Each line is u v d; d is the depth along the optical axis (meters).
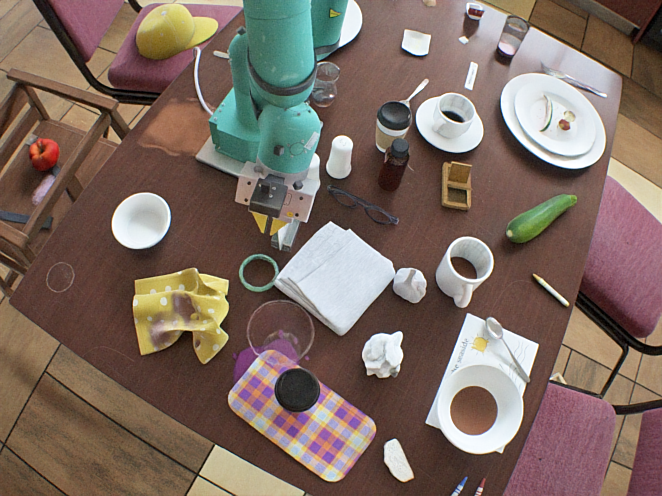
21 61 2.050
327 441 0.821
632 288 1.280
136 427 1.500
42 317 0.864
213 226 0.959
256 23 0.568
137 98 1.497
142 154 1.010
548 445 1.104
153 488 1.430
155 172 0.996
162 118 1.047
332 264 0.926
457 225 0.996
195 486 1.447
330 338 0.894
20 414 1.470
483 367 0.837
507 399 0.836
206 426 0.819
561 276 0.971
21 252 0.962
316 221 0.978
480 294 0.944
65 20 1.247
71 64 2.047
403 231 0.983
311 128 0.696
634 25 2.312
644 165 2.058
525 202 1.030
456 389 0.847
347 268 0.925
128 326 0.873
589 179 1.070
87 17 1.335
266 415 0.831
